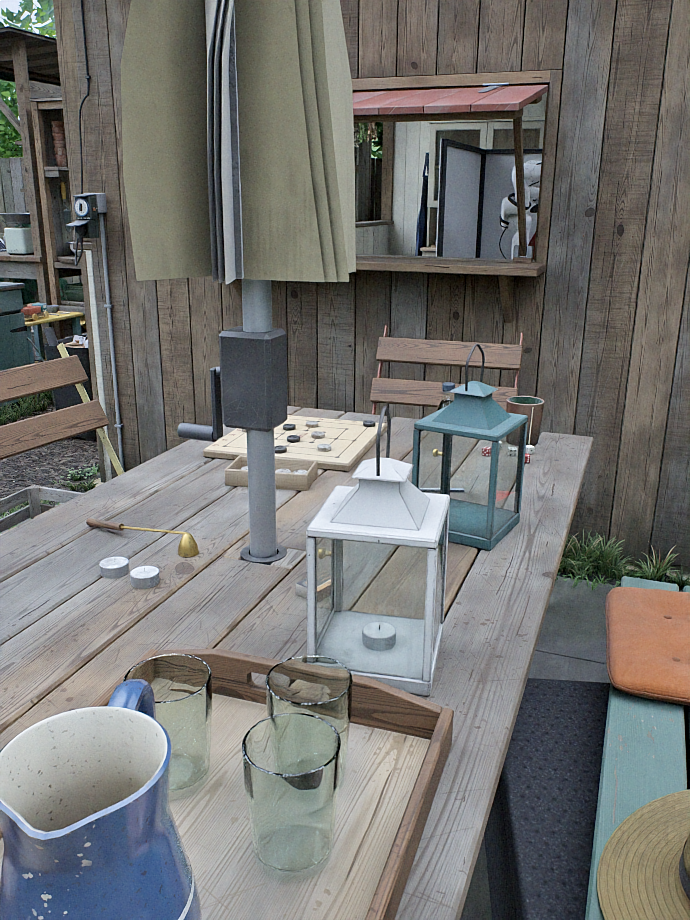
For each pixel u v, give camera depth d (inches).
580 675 85.74
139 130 36.21
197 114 37.76
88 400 82.00
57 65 228.99
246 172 37.22
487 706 31.88
